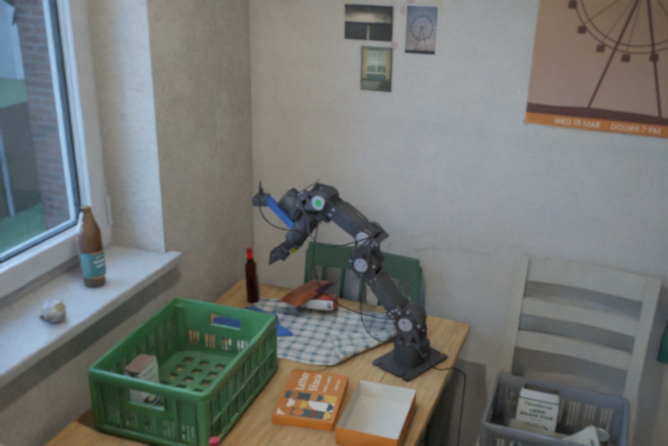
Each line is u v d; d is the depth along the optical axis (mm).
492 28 2120
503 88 2172
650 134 2073
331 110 2383
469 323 2499
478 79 2187
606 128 2109
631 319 2210
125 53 1930
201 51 2131
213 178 2322
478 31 2137
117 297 1888
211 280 2424
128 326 2026
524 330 2439
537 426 2209
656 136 2069
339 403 1873
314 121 2418
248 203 2580
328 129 2411
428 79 2238
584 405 2240
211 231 2368
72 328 1742
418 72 2241
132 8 1874
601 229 2228
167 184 2085
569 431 2289
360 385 1932
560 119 2144
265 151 2521
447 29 2164
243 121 2442
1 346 1653
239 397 1827
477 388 2584
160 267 2053
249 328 2005
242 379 1827
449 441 2708
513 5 2078
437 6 2144
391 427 1824
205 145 2242
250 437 1778
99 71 1979
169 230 2136
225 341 2177
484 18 2118
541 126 2176
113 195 2119
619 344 2345
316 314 2340
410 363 2054
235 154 2430
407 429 1823
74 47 1861
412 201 2405
